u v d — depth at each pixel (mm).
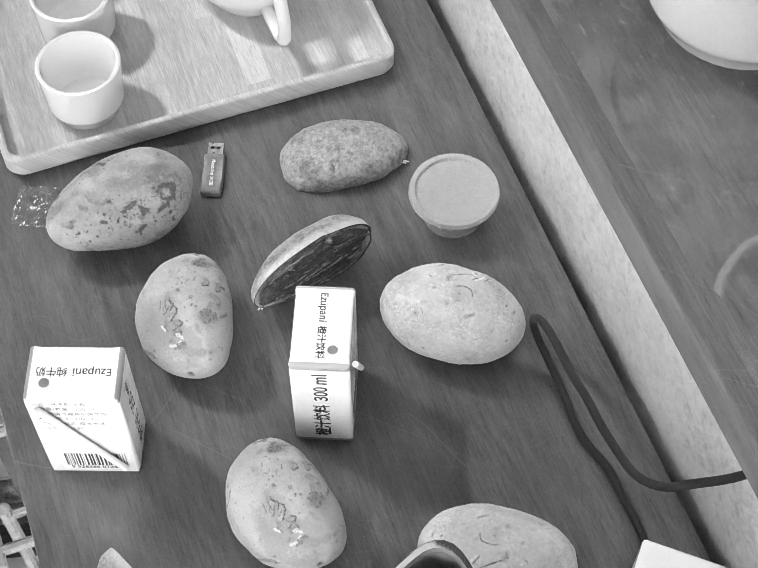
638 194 524
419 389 1062
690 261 509
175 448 1038
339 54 1220
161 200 1085
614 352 1125
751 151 534
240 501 959
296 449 990
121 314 1096
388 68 1210
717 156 533
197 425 1047
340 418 1010
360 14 1243
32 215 1144
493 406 1055
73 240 1086
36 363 954
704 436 996
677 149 535
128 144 1173
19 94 1200
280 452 979
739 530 984
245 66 1214
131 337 1086
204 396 1060
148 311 1033
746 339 493
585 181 1075
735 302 501
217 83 1205
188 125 1179
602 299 1116
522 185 1225
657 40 562
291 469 968
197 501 1017
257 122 1191
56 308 1099
